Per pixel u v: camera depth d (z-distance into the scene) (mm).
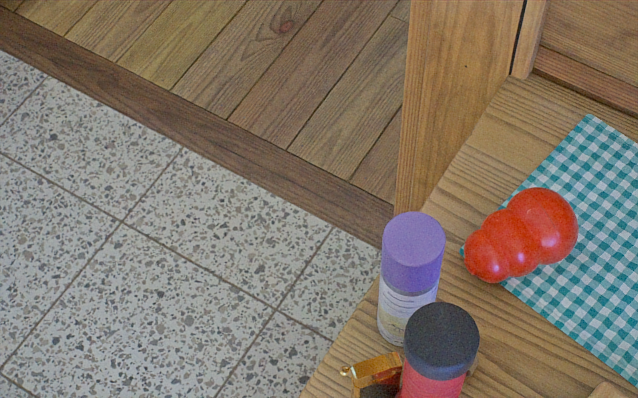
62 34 1734
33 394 1386
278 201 1541
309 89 1655
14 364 1409
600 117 922
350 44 1704
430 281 704
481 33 928
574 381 787
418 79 1074
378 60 1684
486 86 987
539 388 784
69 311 1451
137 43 1718
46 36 1732
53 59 1704
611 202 872
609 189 879
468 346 615
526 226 792
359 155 1582
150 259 1493
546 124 919
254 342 1419
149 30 1733
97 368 1402
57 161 1592
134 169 1580
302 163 1577
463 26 934
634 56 867
